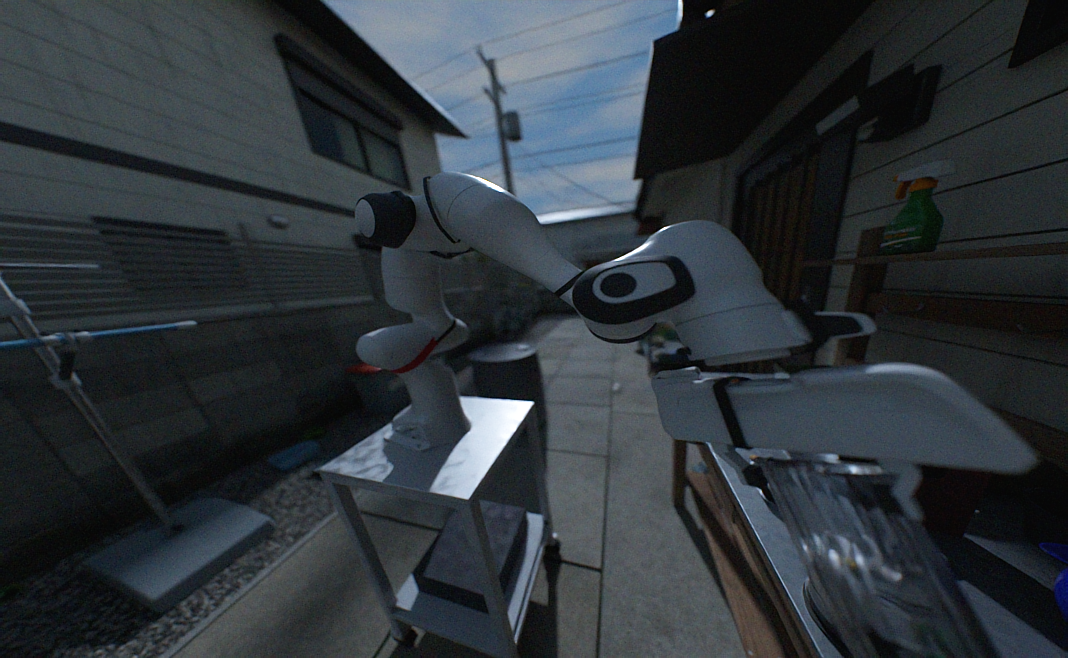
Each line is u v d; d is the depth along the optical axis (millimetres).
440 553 751
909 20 649
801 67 957
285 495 1349
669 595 811
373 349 492
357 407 2313
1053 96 448
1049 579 296
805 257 1059
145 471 1280
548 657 698
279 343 1802
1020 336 490
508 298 5565
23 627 855
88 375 1153
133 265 1288
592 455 1483
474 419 723
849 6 737
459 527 828
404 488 493
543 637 738
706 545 950
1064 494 332
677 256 239
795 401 196
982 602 280
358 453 607
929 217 502
